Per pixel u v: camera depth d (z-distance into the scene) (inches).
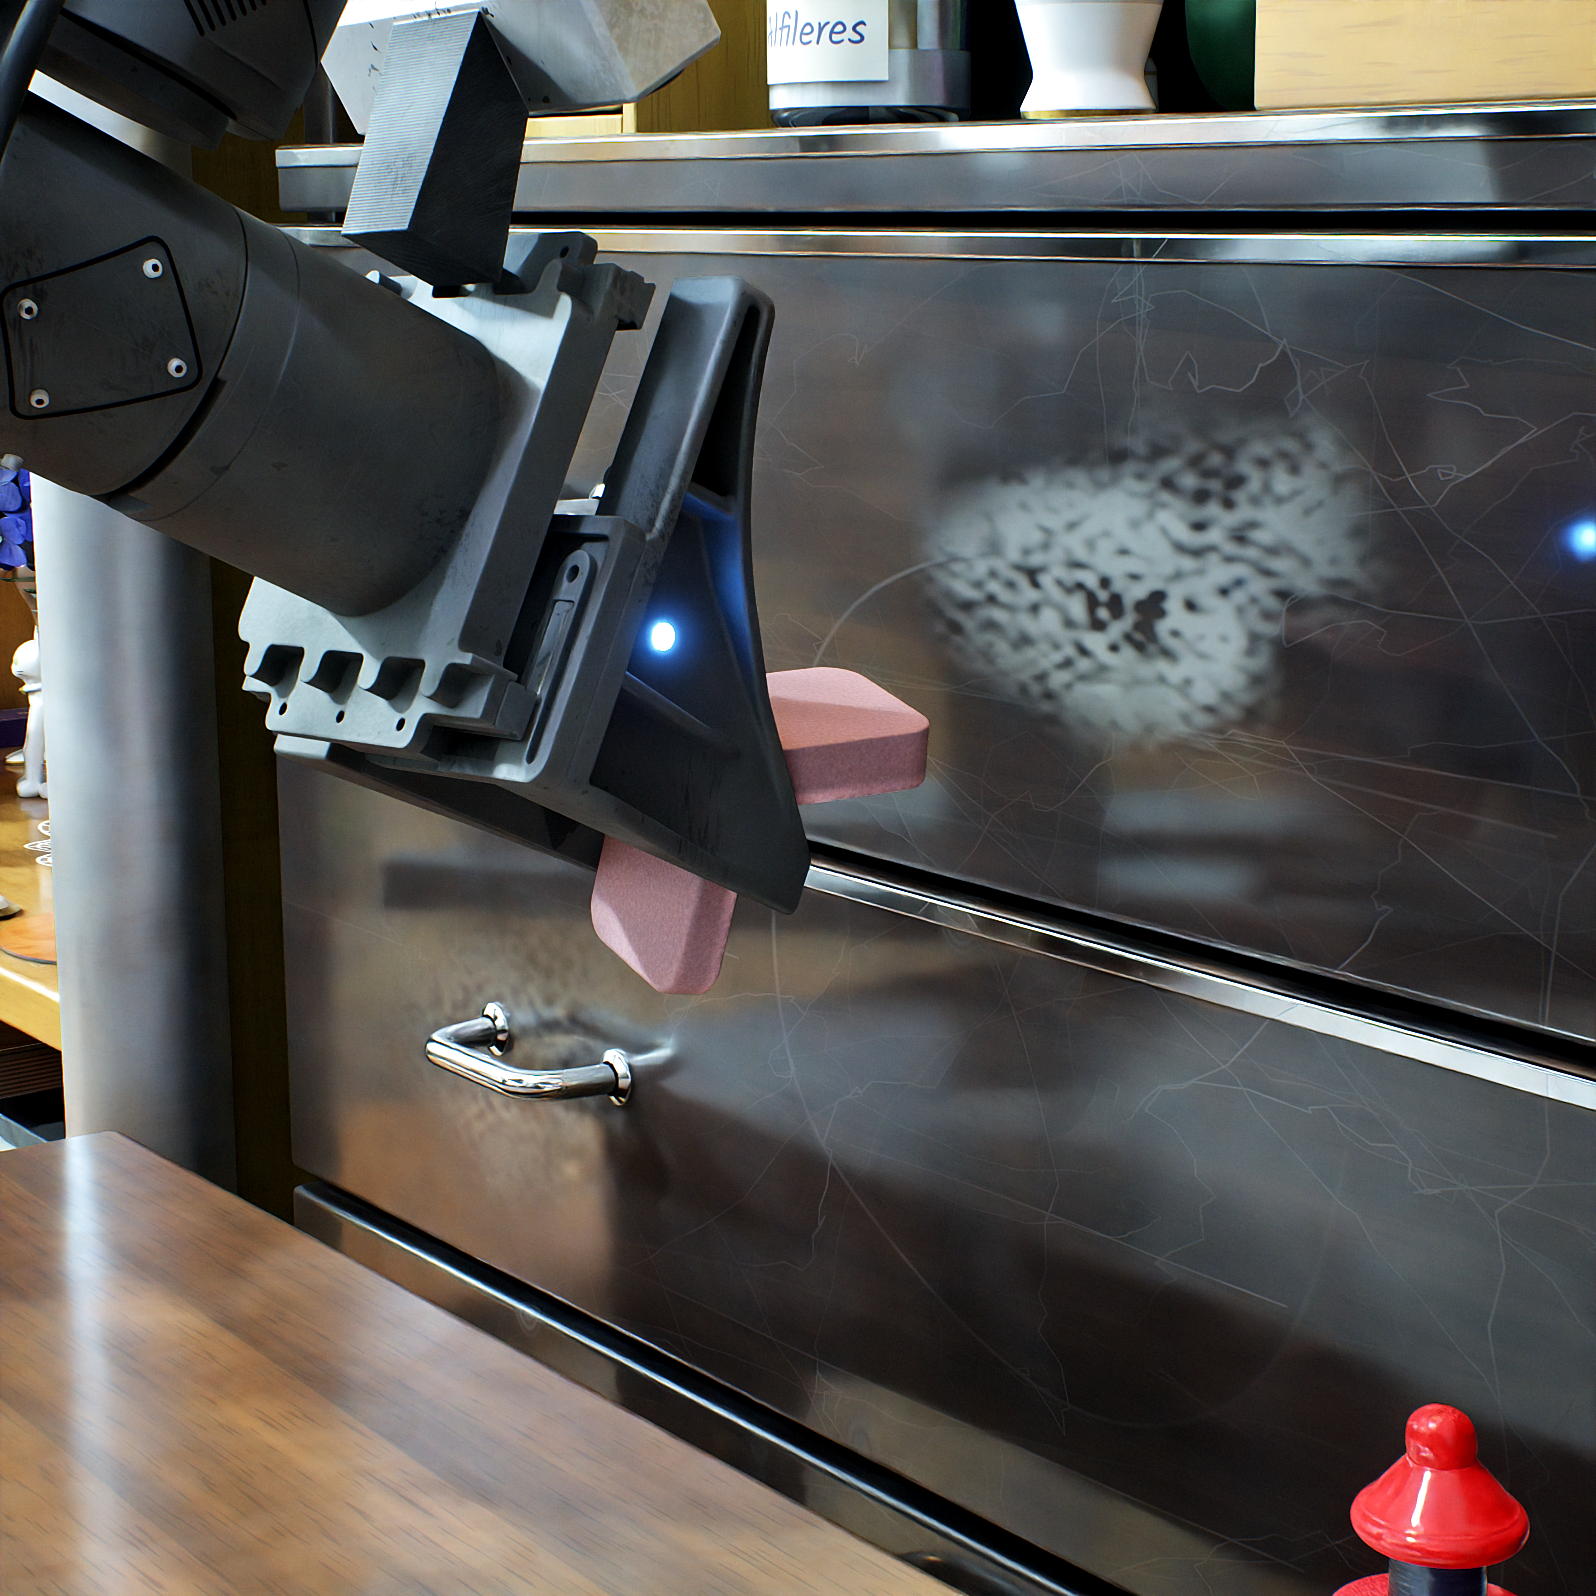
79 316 19.96
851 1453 31.95
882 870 30.14
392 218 22.42
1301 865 25.20
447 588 21.91
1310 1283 25.70
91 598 39.77
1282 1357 26.07
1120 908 27.03
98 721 40.07
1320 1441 25.83
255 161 43.06
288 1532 26.02
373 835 37.82
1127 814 26.81
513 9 22.03
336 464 21.32
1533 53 23.50
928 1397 30.12
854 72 30.88
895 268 28.46
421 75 22.66
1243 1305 26.38
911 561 28.79
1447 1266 24.45
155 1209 34.34
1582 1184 23.25
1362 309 23.96
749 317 22.53
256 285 20.83
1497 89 23.85
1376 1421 25.28
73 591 39.83
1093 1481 28.26
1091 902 27.33
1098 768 27.04
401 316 21.87
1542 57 23.43
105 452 20.67
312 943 39.47
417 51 22.79
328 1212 40.01
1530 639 23.02
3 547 59.85
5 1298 31.61
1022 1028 28.30
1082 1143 27.82
